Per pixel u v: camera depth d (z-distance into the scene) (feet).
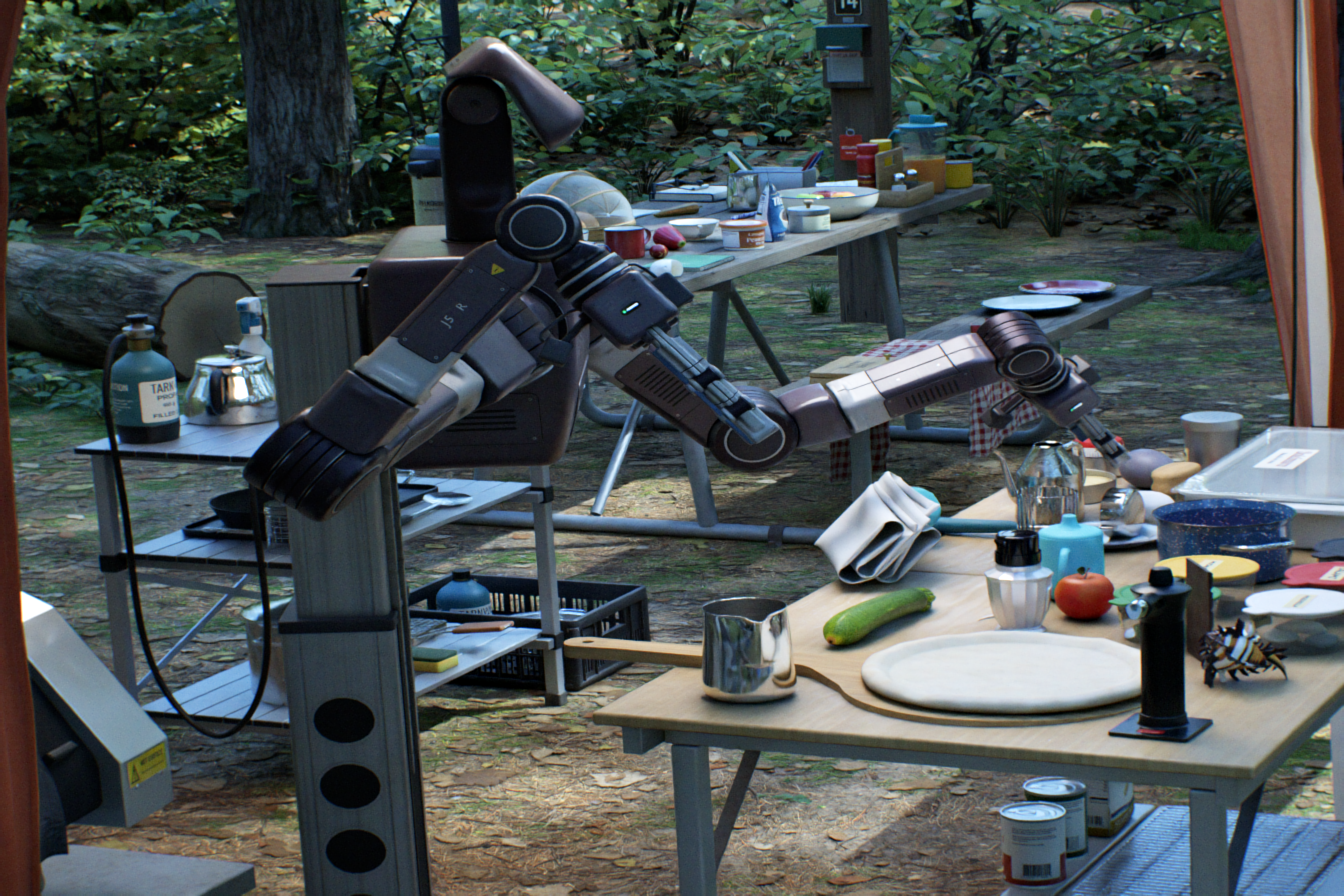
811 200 24.732
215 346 31.645
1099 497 13.198
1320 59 14.339
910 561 11.949
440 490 18.932
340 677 11.055
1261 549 11.575
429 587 20.552
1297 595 10.898
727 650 10.319
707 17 58.712
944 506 24.522
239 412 17.824
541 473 18.950
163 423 17.399
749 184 26.086
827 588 11.908
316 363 10.804
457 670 18.416
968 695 10.101
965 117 43.228
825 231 24.718
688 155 42.814
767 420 9.151
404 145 42.296
